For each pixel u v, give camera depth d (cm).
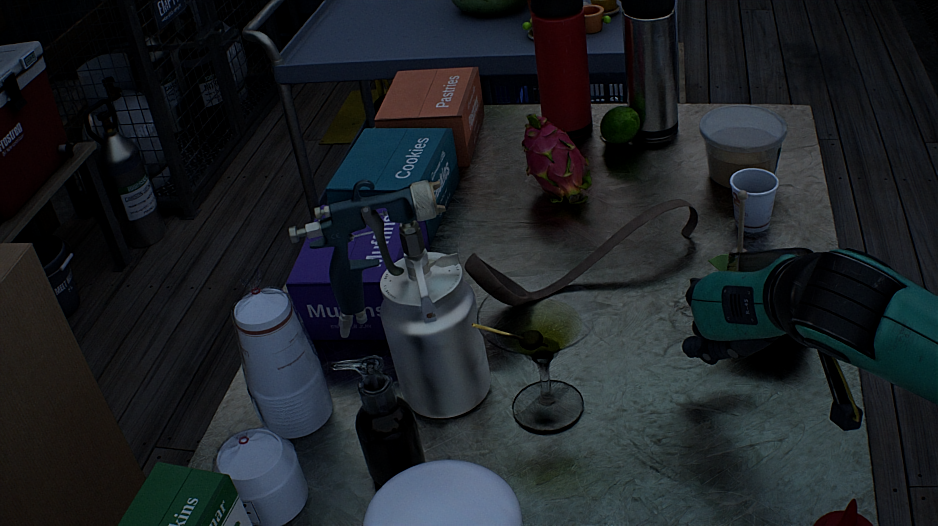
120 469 147.8
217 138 340.6
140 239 291.4
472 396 97.3
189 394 235.0
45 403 128.3
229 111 329.1
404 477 82.7
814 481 85.1
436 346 91.7
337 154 325.7
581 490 88.3
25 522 121.6
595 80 205.5
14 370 121.4
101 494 141.7
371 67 171.9
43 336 128.4
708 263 113.6
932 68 330.0
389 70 171.6
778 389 95.4
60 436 131.6
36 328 126.8
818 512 82.2
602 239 120.1
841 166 283.3
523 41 175.1
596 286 112.7
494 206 129.1
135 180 281.0
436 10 193.4
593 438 93.5
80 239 303.3
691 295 88.5
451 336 91.7
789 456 88.0
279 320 91.2
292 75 175.7
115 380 242.7
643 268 114.4
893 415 200.4
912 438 194.0
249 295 94.3
